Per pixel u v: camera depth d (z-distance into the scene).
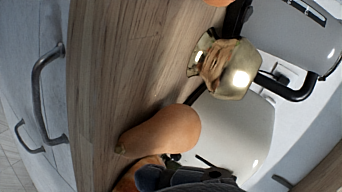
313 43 0.240
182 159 0.380
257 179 0.724
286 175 0.645
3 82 0.478
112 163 0.210
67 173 0.364
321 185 0.456
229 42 0.233
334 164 0.448
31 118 0.375
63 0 0.166
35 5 0.203
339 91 0.448
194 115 0.227
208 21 0.236
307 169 0.587
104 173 0.204
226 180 0.076
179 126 0.210
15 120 0.536
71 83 0.133
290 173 0.633
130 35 0.121
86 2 0.096
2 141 0.856
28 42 0.249
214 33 0.259
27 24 0.233
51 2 0.179
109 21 0.098
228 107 0.365
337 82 0.445
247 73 0.222
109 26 0.100
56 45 0.197
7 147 0.908
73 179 0.356
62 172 0.387
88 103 0.129
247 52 0.222
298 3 0.233
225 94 0.245
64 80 0.216
